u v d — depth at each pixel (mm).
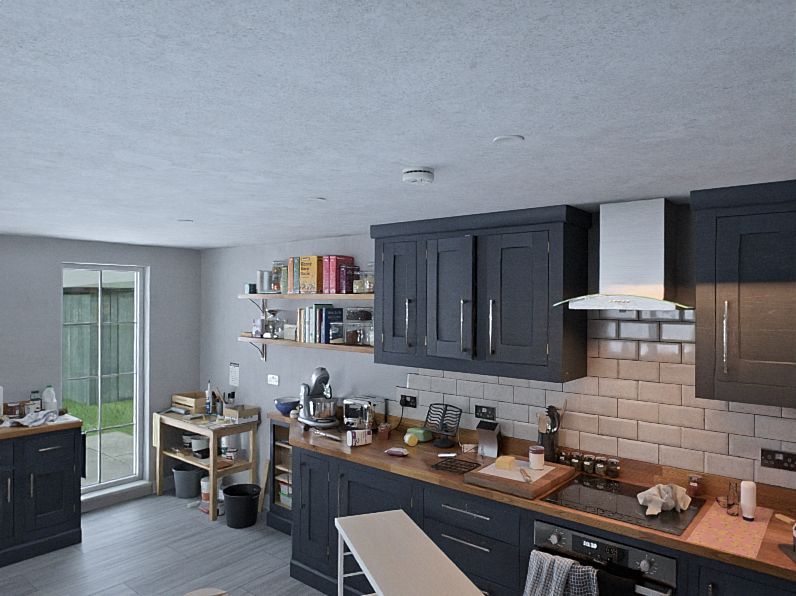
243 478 5043
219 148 1750
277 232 3992
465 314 3076
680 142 1648
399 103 1335
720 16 916
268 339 4480
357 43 1022
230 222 3477
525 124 1489
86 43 1029
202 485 4940
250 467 4812
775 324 2197
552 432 3014
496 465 2862
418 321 3334
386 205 2801
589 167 1968
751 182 2197
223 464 4696
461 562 2801
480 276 3057
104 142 1691
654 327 2783
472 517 2760
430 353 3270
